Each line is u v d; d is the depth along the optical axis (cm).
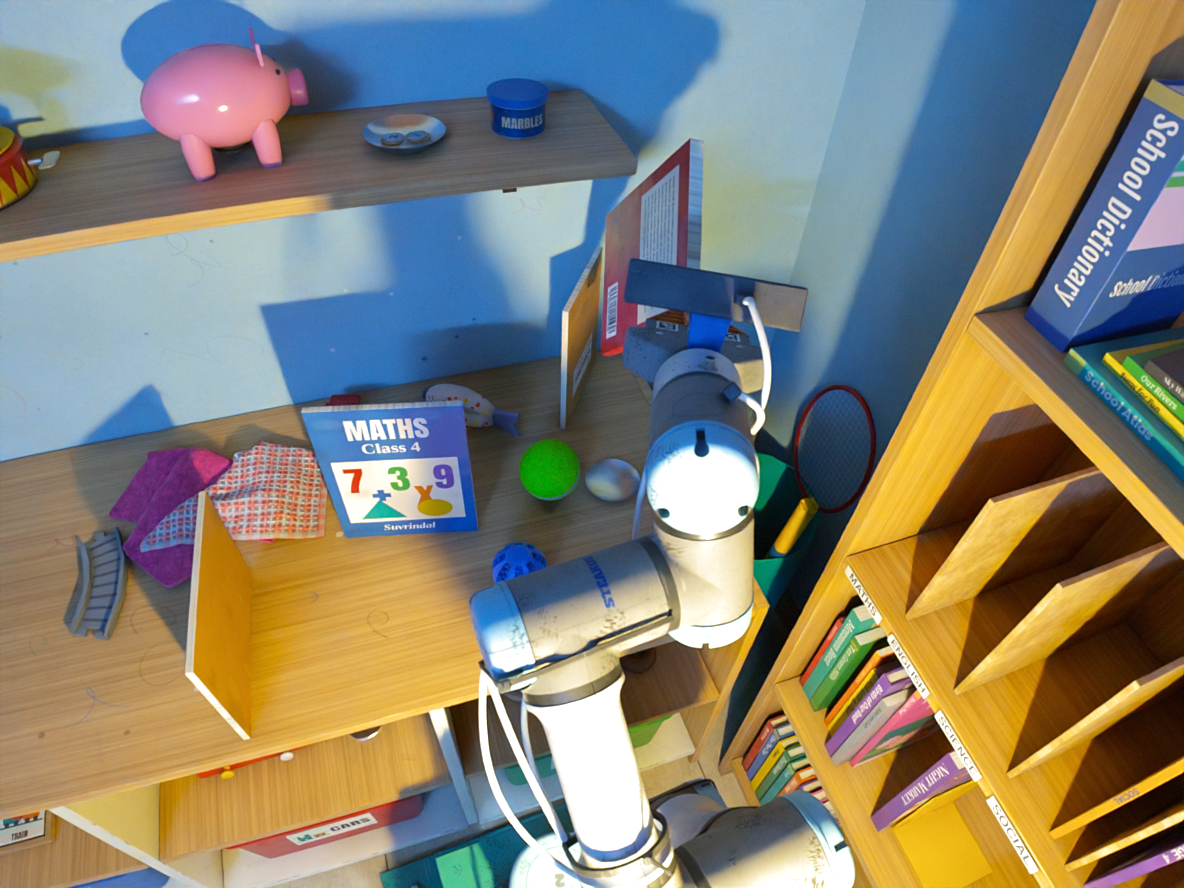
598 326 122.0
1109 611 67.2
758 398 150.2
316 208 69.7
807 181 114.3
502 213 100.5
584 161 76.8
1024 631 59.2
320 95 80.9
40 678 78.5
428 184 72.1
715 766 136.9
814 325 124.9
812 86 101.8
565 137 80.6
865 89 99.1
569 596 41.2
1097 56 40.0
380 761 101.8
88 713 76.4
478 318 112.3
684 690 112.7
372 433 81.6
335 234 94.1
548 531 98.7
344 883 118.1
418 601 89.9
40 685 77.9
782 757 110.1
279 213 68.8
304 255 94.7
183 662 81.8
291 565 92.0
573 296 97.6
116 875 89.0
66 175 69.5
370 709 80.1
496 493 102.5
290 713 79.0
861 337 113.0
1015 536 67.1
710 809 63.0
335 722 78.7
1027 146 76.3
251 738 76.6
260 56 64.7
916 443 66.3
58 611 84.4
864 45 97.0
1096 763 64.3
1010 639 60.1
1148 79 42.6
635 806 42.2
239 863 111.9
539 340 119.8
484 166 74.6
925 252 95.5
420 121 79.3
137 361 96.8
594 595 41.4
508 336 117.0
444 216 97.8
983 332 53.9
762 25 92.6
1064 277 50.3
